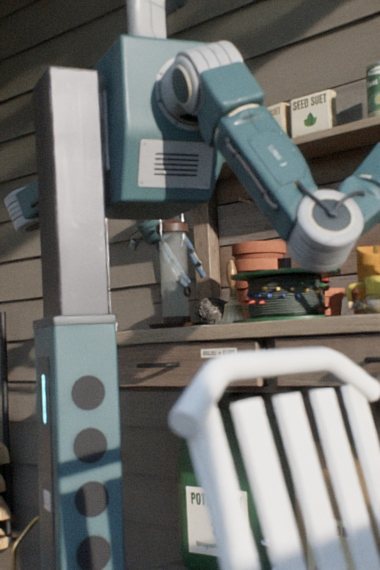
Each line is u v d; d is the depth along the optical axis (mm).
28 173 3186
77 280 1464
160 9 1606
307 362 951
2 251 3302
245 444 829
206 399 768
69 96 1481
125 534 2830
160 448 2719
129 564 2805
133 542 2801
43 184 1535
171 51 1469
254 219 2420
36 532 3148
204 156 1491
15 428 3251
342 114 2226
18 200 1972
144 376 1971
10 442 3264
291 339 1687
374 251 1773
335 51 2282
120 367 2027
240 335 1760
